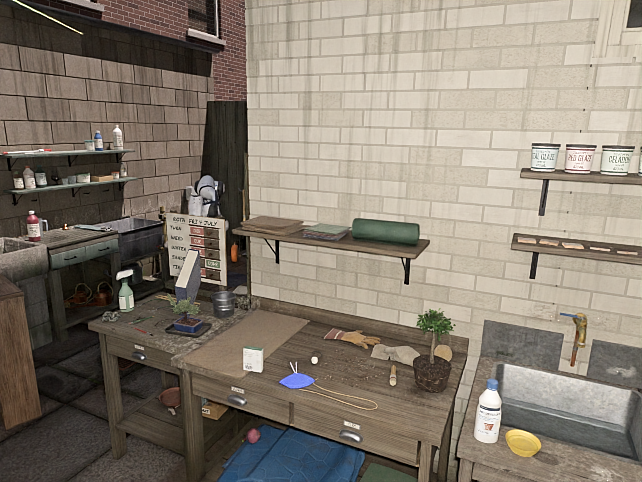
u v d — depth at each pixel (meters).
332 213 2.128
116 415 2.408
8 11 3.586
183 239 2.484
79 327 4.046
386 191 1.992
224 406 2.526
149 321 2.282
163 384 2.743
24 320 2.641
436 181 1.892
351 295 2.182
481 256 1.880
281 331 2.123
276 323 2.209
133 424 2.418
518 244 1.618
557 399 1.786
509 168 1.764
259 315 2.298
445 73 1.784
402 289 2.061
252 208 2.317
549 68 1.632
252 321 2.226
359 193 2.050
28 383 2.720
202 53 5.663
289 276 2.313
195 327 2.142
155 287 4.675
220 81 9.419
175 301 2.534
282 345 1.999
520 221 1.787
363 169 2.016
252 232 2.026
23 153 3.816
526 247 1.608
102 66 4.407
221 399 1.840
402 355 1.843
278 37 2.050
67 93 4.113
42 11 3.731
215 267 2.431
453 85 1.781
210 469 2.115
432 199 1.916
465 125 1.794
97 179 4.344
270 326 2.174
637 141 1.568
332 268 2.196
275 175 2.214
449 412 1.559
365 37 1.886
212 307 2.471
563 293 1.777
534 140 1.703
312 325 2.202
